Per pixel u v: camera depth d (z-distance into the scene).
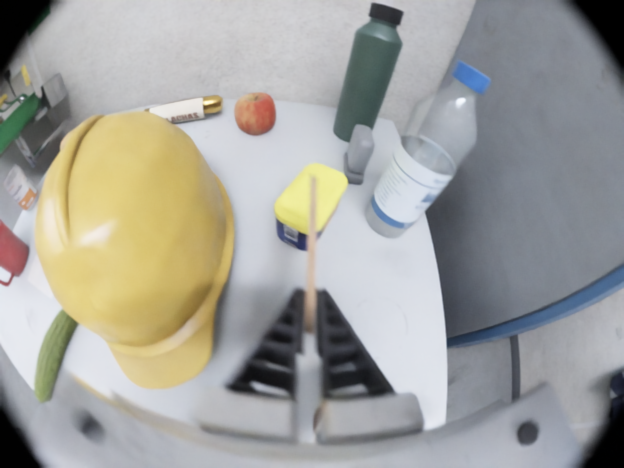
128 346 0.137
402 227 0.242
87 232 0.079
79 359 0.127
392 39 0.196
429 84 0.368
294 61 0.364
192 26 0.261
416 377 0.186
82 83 0.275
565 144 0.106
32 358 0.086
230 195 0.274
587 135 0.071
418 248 0.270
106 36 0.192
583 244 0.093
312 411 0.162
